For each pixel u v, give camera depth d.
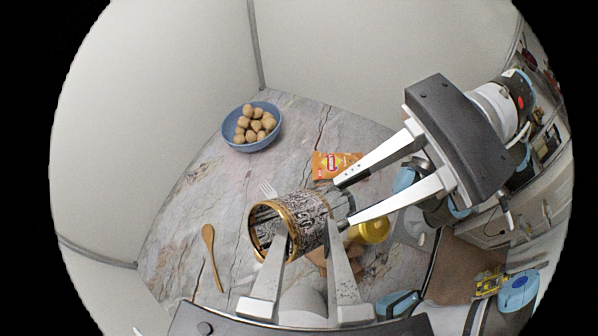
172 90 0.353
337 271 0.087
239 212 0.477
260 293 0.067
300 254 0.125
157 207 0.439
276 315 0.060
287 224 0.115
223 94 0.580
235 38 0.463
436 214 0.312
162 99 0.332
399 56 0.401
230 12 0.354
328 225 0.130
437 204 0.298
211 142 0.612
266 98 0.751
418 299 0.197
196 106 0.481
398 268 0.398
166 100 0.348
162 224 0.427
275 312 0.057
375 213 0.116
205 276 0.366
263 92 0.779
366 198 0.512
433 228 0.364
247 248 0.425
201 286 0.347
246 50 0.554
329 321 0.068
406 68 0.423
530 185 0.319
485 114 0.069
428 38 0.293
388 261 0.412
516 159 0.110
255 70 0.680
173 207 0.464
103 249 0.161
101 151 0.166
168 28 0.204
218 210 0.475
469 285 0.783
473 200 0.075
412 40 0.330
